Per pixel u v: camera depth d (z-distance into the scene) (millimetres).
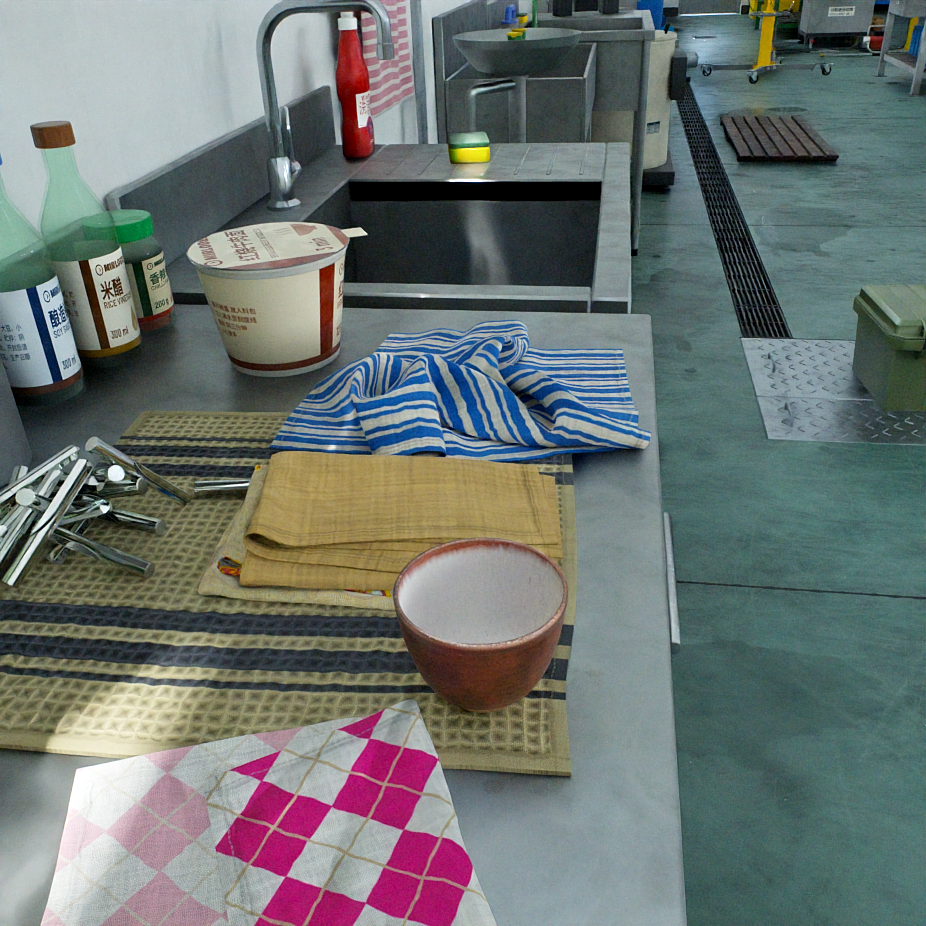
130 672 448
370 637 464
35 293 675
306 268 707
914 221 4009
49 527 514
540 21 3870
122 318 765
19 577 506
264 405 711
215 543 542
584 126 2546
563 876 346
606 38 3321
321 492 553
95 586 510
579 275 1401
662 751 396
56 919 335
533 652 378
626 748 399
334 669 444
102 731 414
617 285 922
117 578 515
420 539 511
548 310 907
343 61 1443
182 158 1068
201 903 340
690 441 2362
